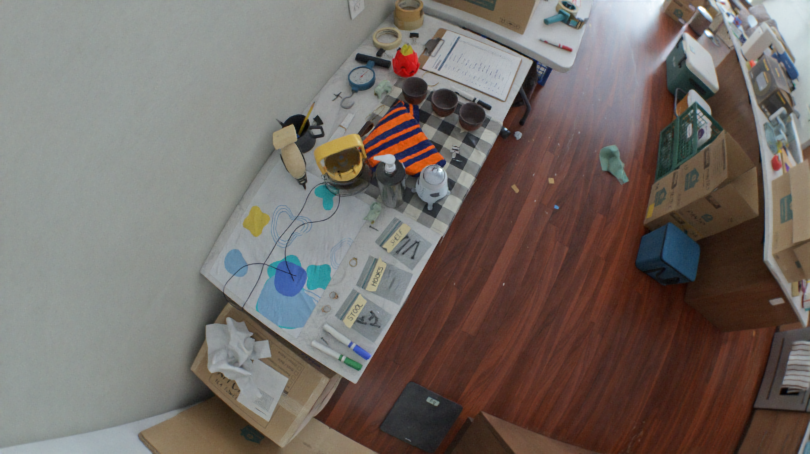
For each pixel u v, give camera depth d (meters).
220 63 0.563
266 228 0.880
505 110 0.980
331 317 0.824
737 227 1.244
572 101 1.909
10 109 0.131
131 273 0.568
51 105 0.219
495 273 1.635
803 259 0.528
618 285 1.615
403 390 1.467
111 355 0.538
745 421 1.244
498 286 1.618
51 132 0.241
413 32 1.063
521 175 1.767
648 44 2.145
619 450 1.352
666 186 1.568
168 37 0.397
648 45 2.141
